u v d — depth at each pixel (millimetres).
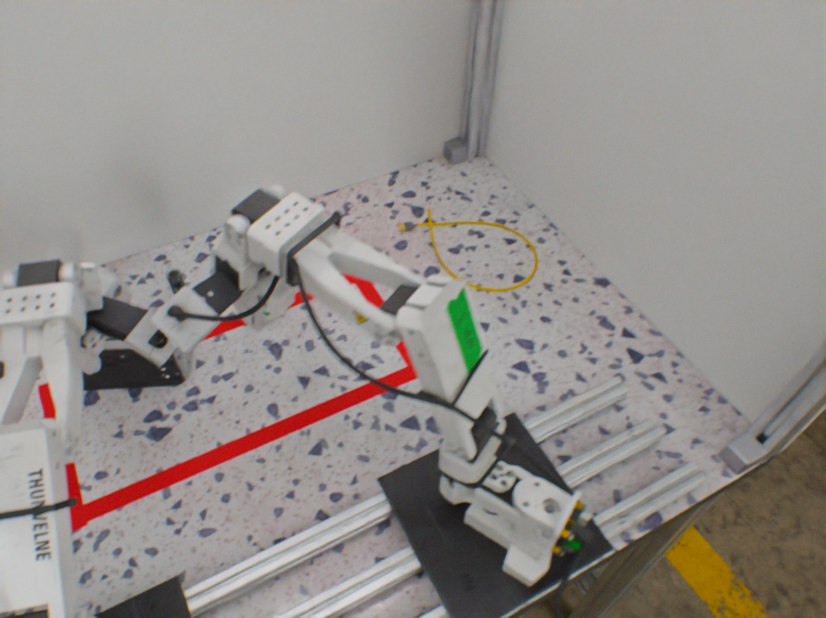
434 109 888
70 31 604
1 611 378
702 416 672
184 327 456
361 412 670
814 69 475
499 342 732
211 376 696
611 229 757
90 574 559
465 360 436
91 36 616
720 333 659
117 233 782
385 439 649
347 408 672
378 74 804
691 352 709
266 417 664
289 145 814
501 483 514
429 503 578
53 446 400
